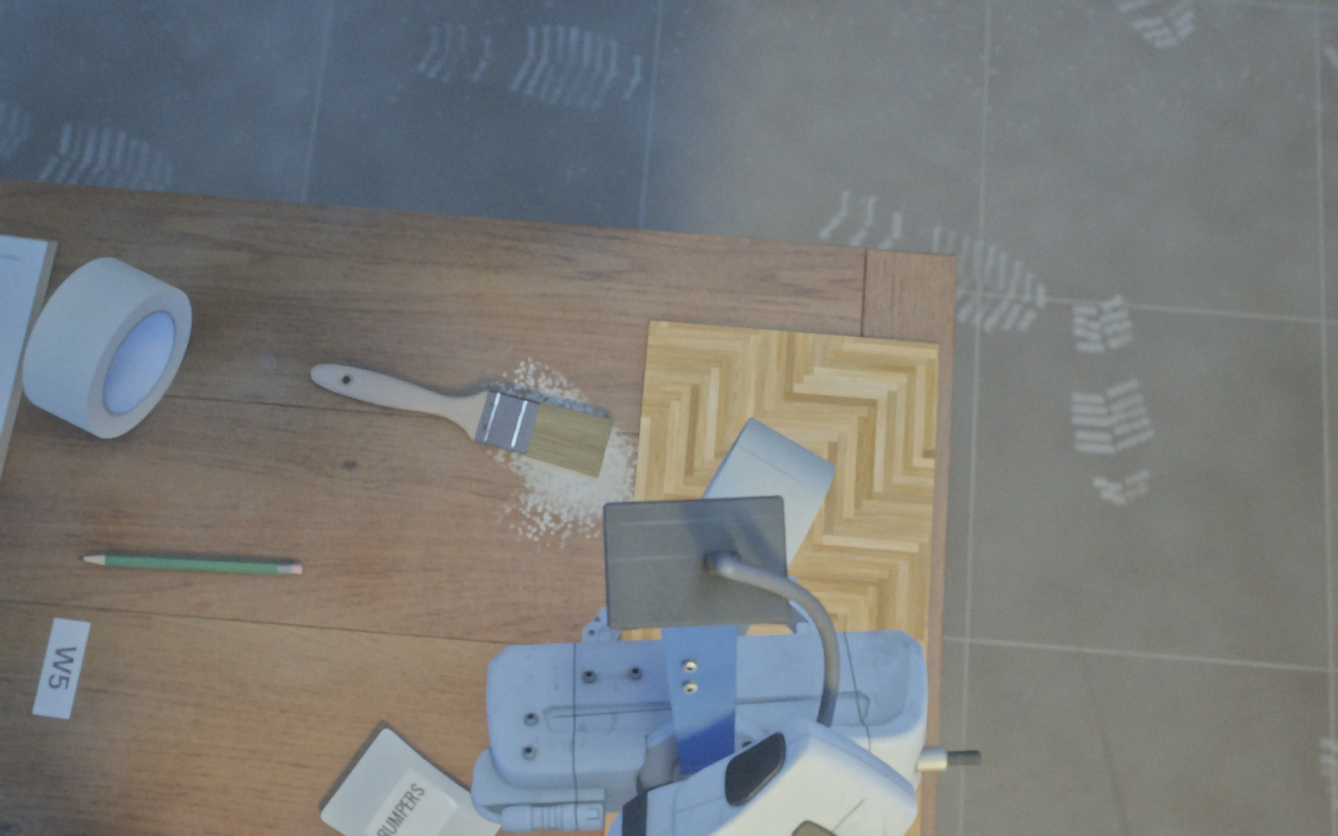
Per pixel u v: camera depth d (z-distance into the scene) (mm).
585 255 1034
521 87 1885
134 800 948
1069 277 1830
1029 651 1724
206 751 955
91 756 954
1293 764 1696
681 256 1034
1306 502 1766
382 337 1020
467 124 1873
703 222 1844
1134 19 1911
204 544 986
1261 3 1917
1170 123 1878
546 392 1011
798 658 624
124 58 1892
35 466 998
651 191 1854
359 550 986
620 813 555
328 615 976
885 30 1906
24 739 957
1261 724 1706
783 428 1004
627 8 1911
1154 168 1863
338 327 1021
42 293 1023
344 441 1003
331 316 1023
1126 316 1818
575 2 1913
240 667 968
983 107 1882
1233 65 1896
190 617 975
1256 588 1742
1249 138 1873
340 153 1864
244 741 957
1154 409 1792
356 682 966
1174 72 1894
